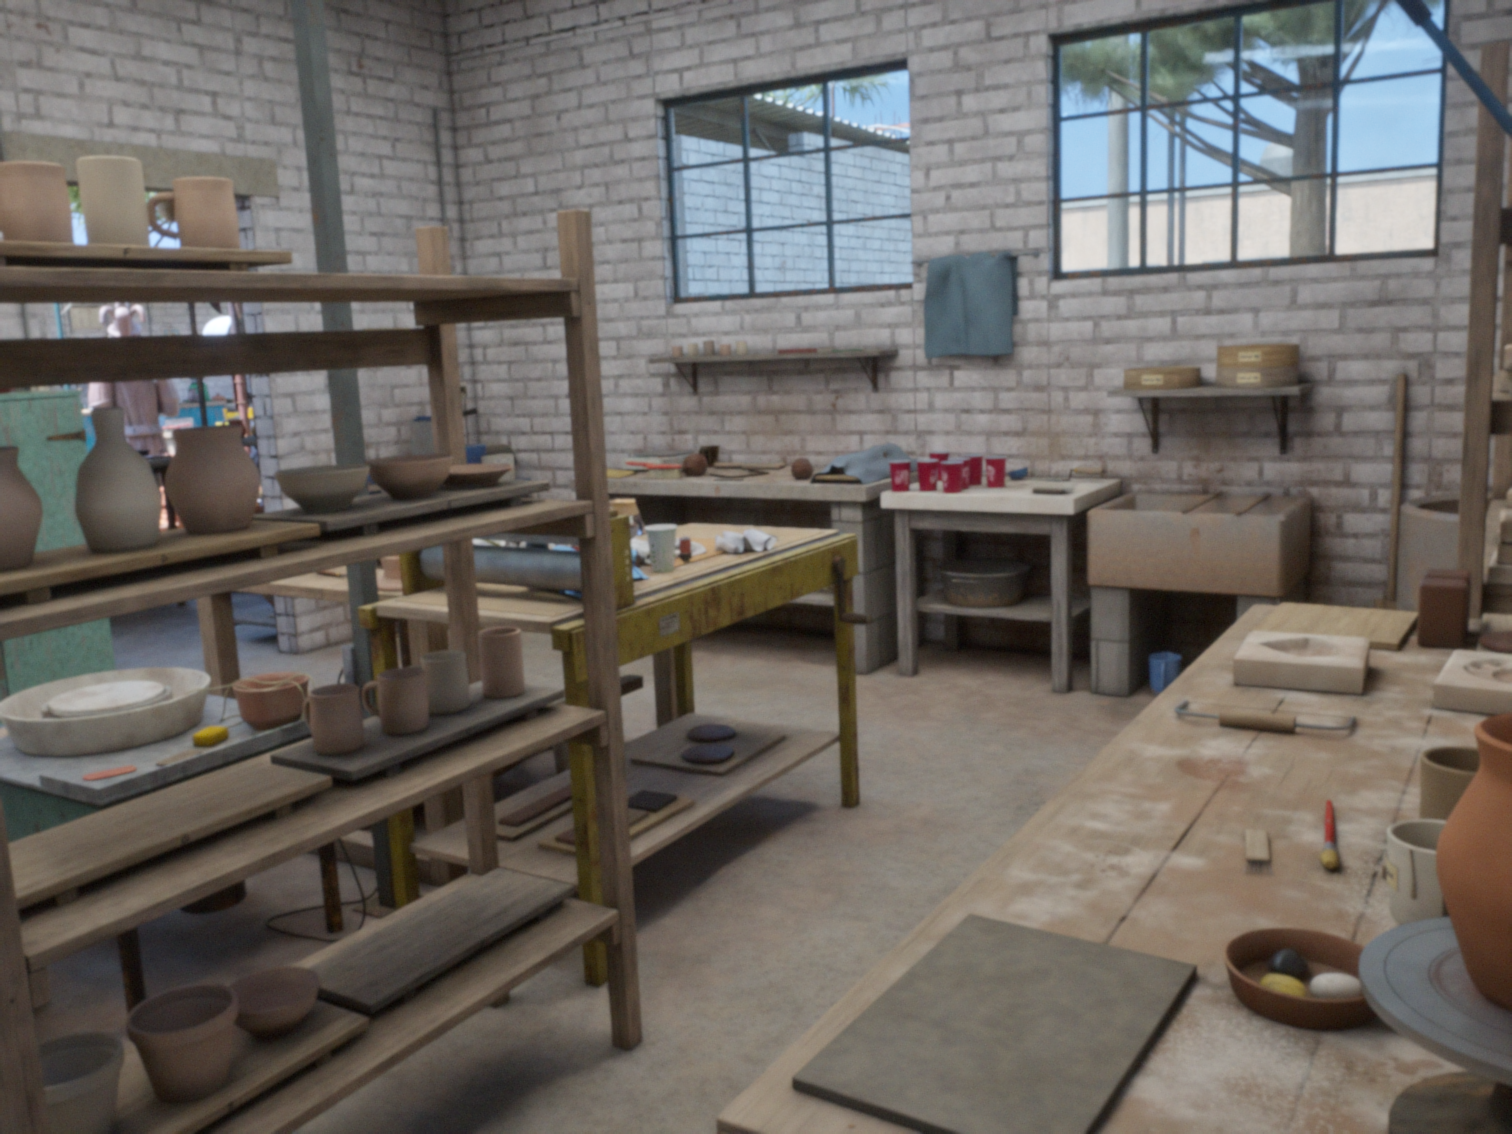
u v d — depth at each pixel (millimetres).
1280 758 1557
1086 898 1203
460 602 2623
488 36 6567
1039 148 5196
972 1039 956
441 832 3192
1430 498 4485
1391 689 1817
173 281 1656
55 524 4646
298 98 5967
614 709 2480
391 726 2229
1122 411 5198
